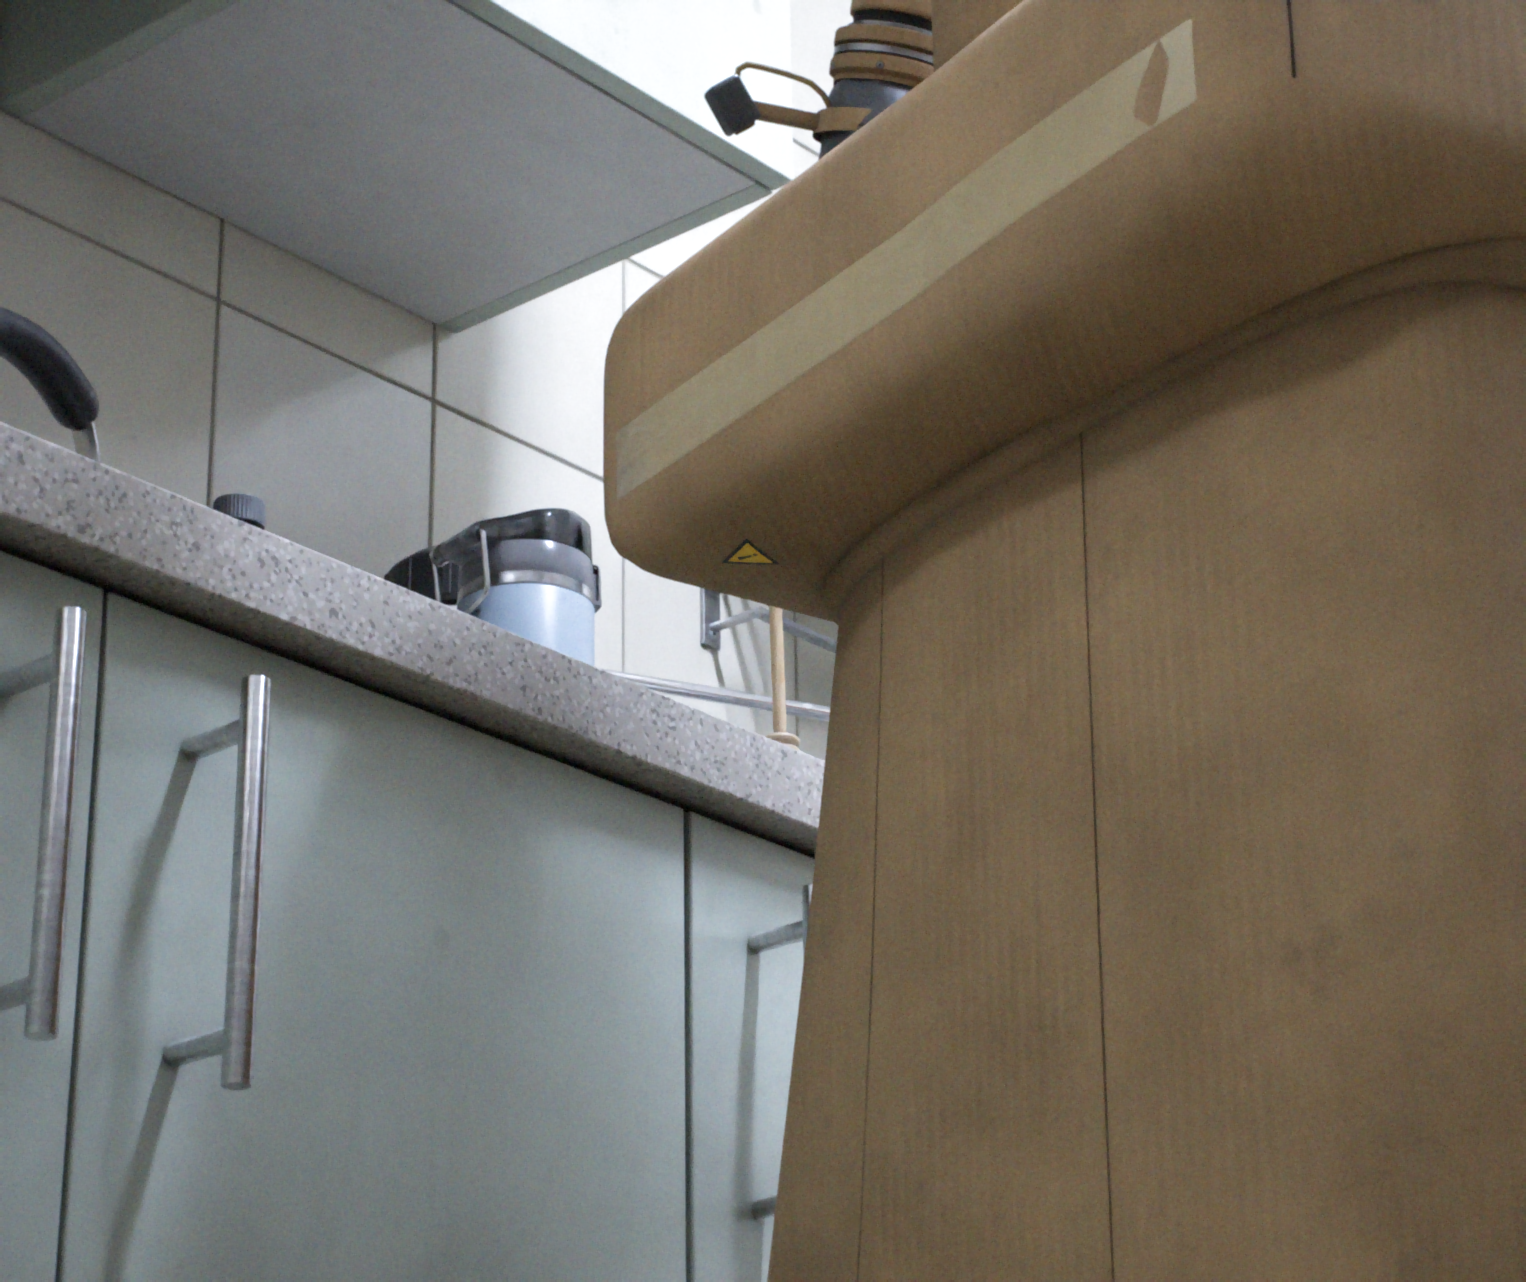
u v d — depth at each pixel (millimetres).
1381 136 1190
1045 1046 1249
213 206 2359
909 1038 1323
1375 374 1220
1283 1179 1141
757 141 2322
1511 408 1207
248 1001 1350
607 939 1589
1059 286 1259
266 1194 1390
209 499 2299
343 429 2414
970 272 1294
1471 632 1167
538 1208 1508
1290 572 1217
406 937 1489
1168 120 1209
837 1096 1371
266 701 1400
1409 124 1195
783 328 1399
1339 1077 1140
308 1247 1400
